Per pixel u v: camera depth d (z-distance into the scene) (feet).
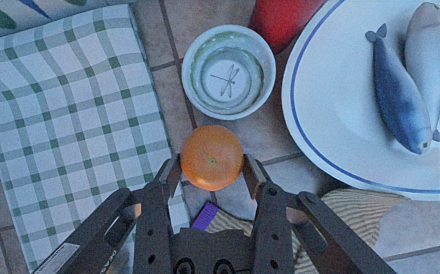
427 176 0.367
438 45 0.339
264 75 0.380
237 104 0.405
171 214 0.437
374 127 0.403
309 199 0.202
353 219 0.407
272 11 0.299
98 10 0.403
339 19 0.363
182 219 0.438
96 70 0.430
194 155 0.280
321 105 0.394
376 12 0.380
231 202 0.448
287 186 0.439
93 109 0.442
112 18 0.393
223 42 0.389
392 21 0.393
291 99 0.357
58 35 0.395
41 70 0.424
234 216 0.449
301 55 0.355
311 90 0.382
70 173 0.450
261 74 0.388
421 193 0.349
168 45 0.444
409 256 0.428
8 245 0.488
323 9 0.346
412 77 0.378
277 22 0.313
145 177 0.439
